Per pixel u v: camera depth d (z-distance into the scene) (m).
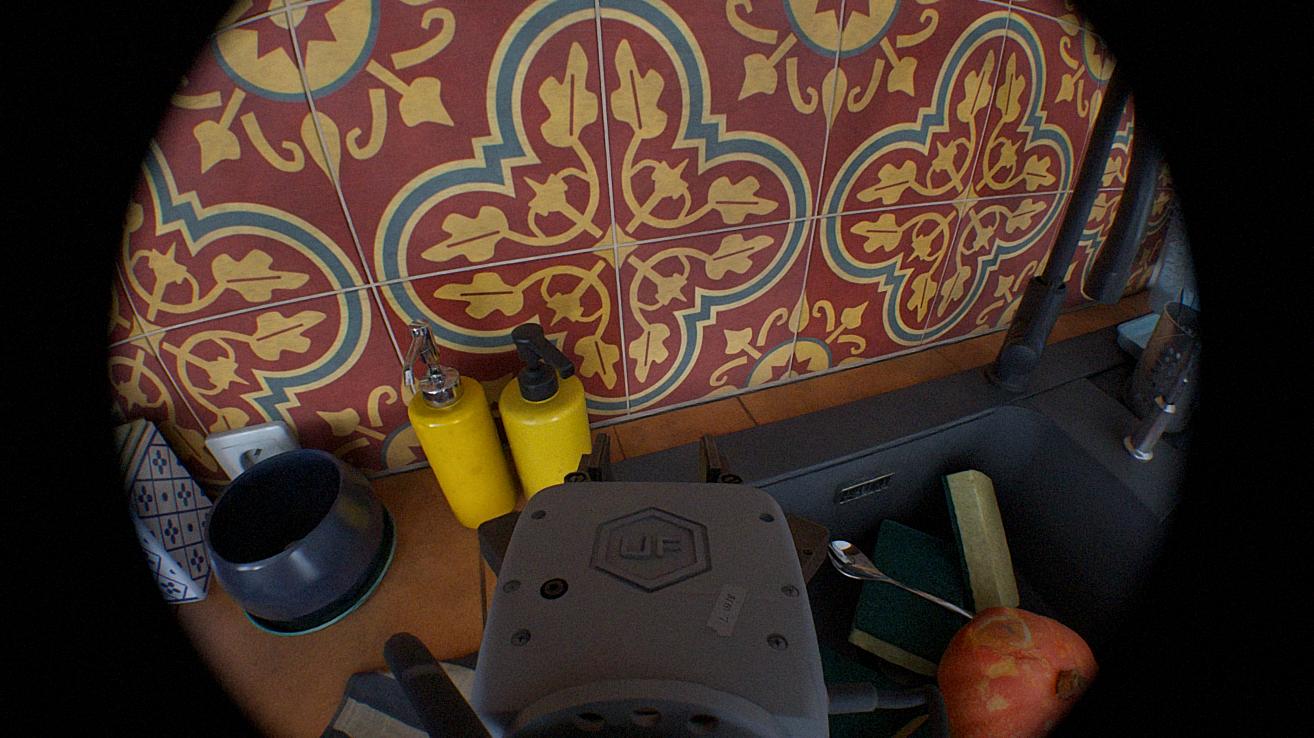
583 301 0.429
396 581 0.375
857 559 0.507
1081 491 0.459
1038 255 0.590
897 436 0.483
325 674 0.309
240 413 0.384
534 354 0.351
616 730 0.094
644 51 0.330
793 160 0.413
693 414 0.532
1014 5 0.383
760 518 0.172
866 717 0.407
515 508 0.436
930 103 0.419
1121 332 0.581
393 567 0.386
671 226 0.414
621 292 0.435
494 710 0.101
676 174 0.389
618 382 0.494
